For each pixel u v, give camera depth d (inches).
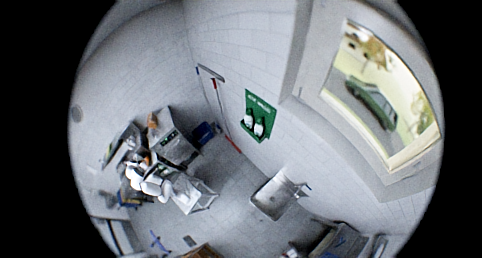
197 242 35.90
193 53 39.17
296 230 46.57
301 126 20.24
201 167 71.05
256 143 45.31
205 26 19.57
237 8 10.61
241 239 43.29
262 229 48.65
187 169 68.76
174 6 12.71
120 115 21.84
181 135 47.33
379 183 10.59
